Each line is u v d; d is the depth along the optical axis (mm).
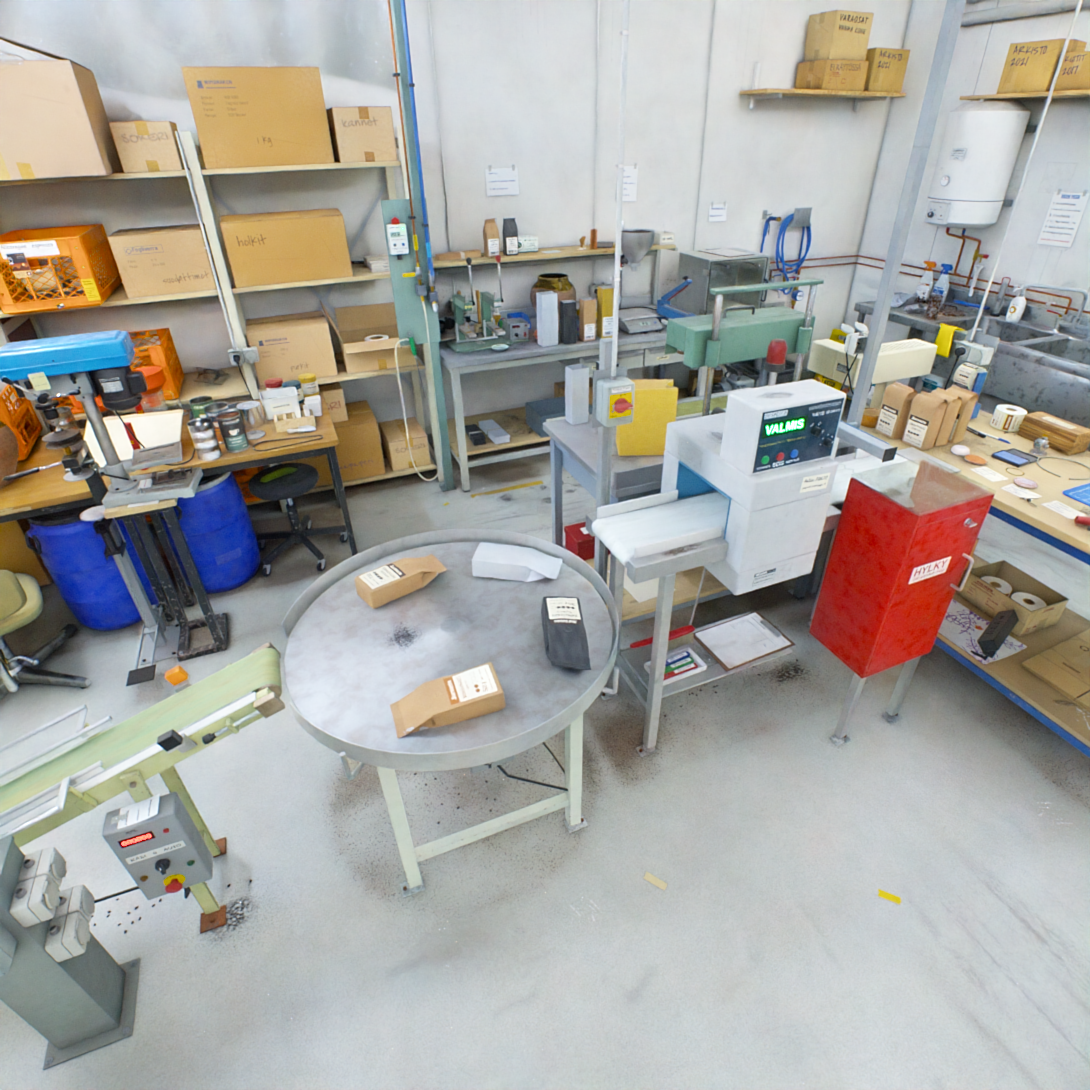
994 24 3848
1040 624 2484
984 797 2116
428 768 1399
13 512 2439
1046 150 3756
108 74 2939
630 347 3942
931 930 1761
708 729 2391
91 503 2572
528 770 2248
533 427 4255
